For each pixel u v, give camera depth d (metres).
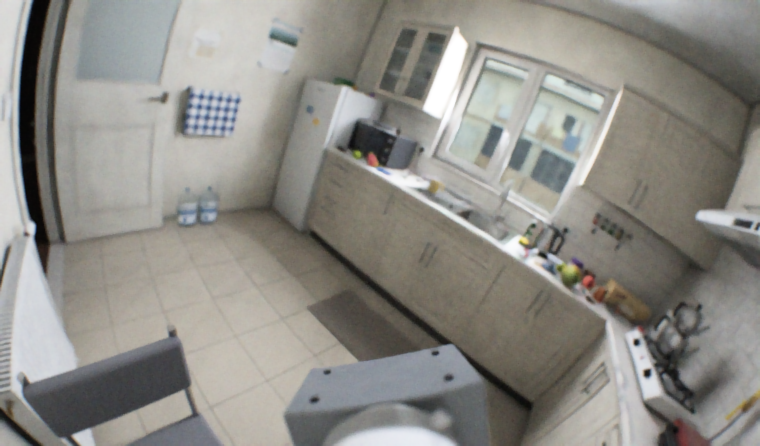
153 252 1.632
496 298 1.608
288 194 2.642
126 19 0.914
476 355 1.726
